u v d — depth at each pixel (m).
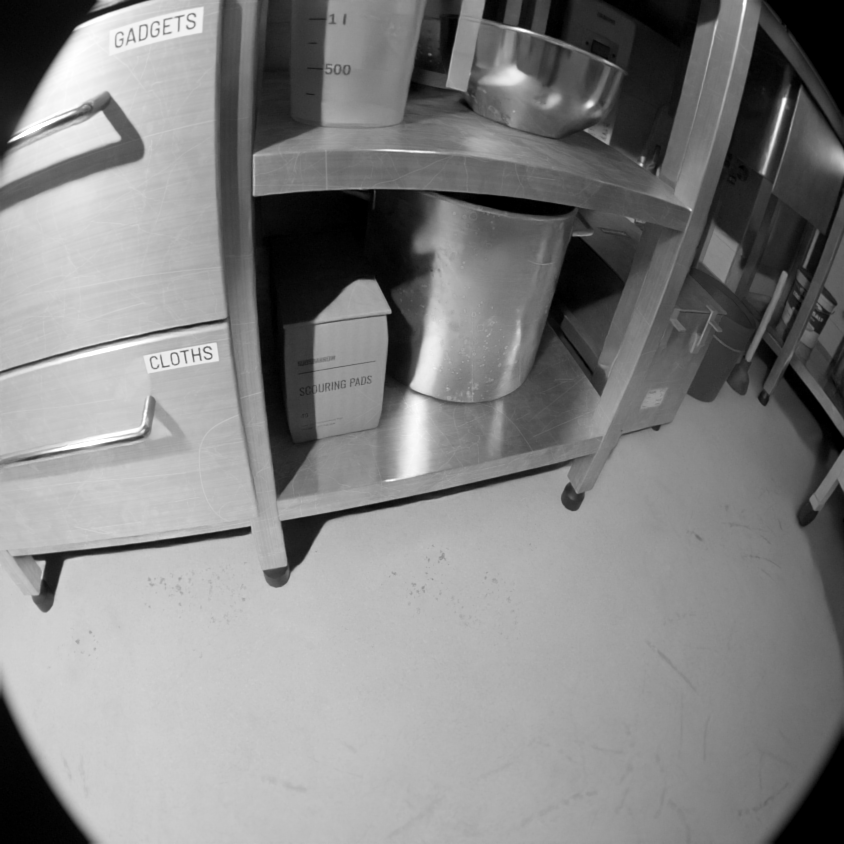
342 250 0.577
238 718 0.474
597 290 0.811
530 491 0.813
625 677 0.594
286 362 0.479
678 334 0.765
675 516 0.829
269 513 0.509
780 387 1.357
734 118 0.372
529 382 0.731
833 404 0.987
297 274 0.520
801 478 1.008
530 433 0.652
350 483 0.541
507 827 0.439
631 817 0.445
